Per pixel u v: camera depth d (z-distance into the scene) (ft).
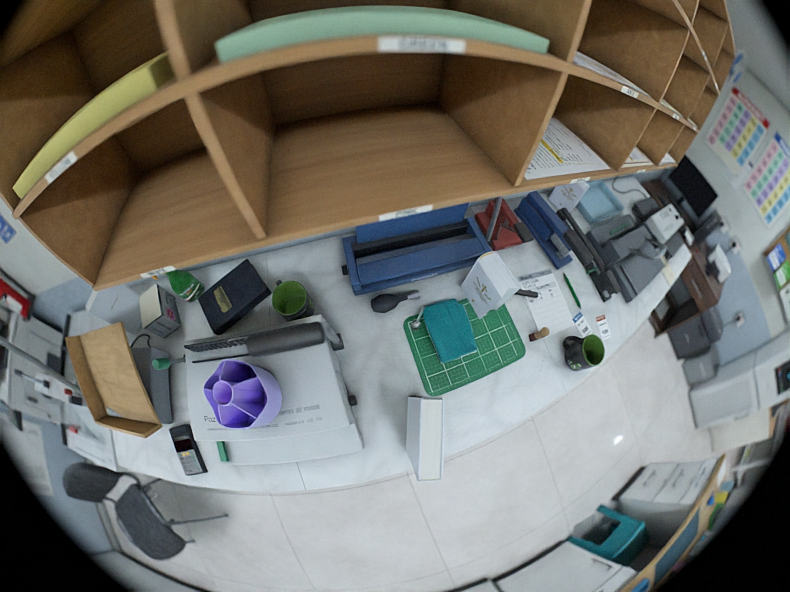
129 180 1.055
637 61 0.823
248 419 1.179
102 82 0.579
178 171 1.160
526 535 1.916
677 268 2.381
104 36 0.390
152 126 1.004
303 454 1.278
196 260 0.829
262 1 0.772
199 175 1.125
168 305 1.787
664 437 2.353
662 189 4.289
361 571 1.614
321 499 2.640
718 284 2.439
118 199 0.941
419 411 1.086
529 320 2.059
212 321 1.815
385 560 1.832
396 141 1.285
